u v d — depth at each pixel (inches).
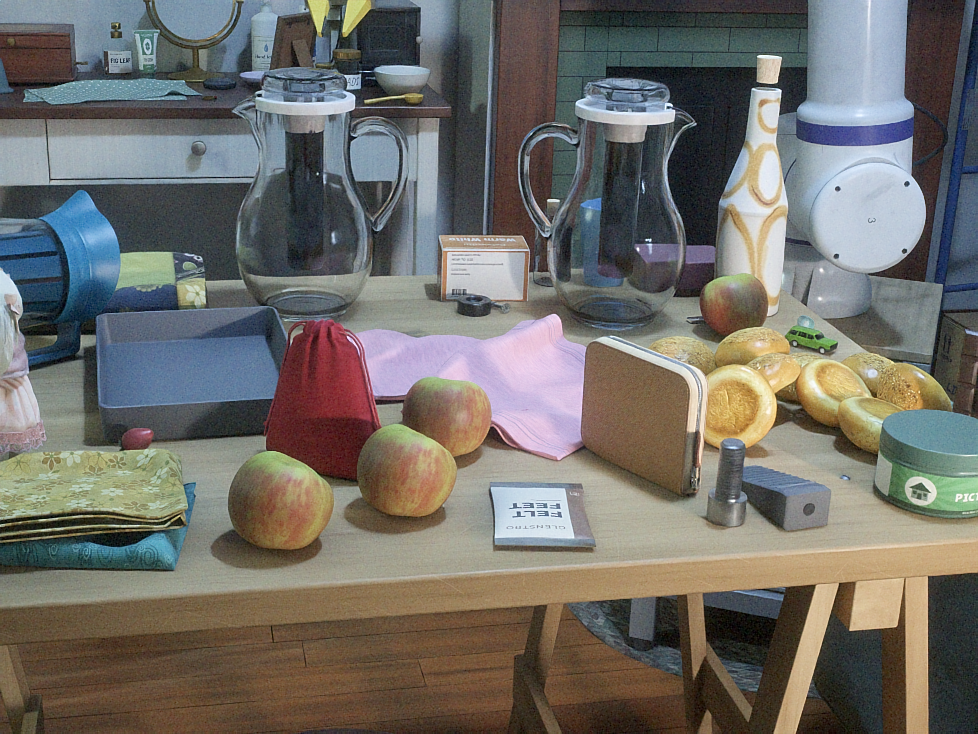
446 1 121.95
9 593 38.52
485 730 83.56
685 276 65.87
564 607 97.40
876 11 73.96
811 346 59.56
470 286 64.24
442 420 46.59
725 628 95.27
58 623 38.39
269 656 90.30
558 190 116.13
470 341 57.18
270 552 41.25
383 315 62.19
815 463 48.67
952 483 44.46
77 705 84.51
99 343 53.72
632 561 41.56
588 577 41.33
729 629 95.13
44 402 51.41
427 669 89.52
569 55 112.54
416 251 111.84
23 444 44.25
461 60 122.33
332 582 39.77
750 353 54.56
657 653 91.87
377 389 53.23
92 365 55.13
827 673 75.52
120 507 40.89
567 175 115.86
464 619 95.43
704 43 114.47
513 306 64.05
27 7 115.24
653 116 58.03
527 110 111.84
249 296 64.08
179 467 43.99
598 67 113.35
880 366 53.14
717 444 49.24
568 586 41.29
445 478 42.89
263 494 40.07
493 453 48.51
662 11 111.63
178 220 123.57
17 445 47.76
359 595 39.99
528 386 53.77
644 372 45.96
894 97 76.00
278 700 85.73
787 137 83.90
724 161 118.94
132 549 39.86
